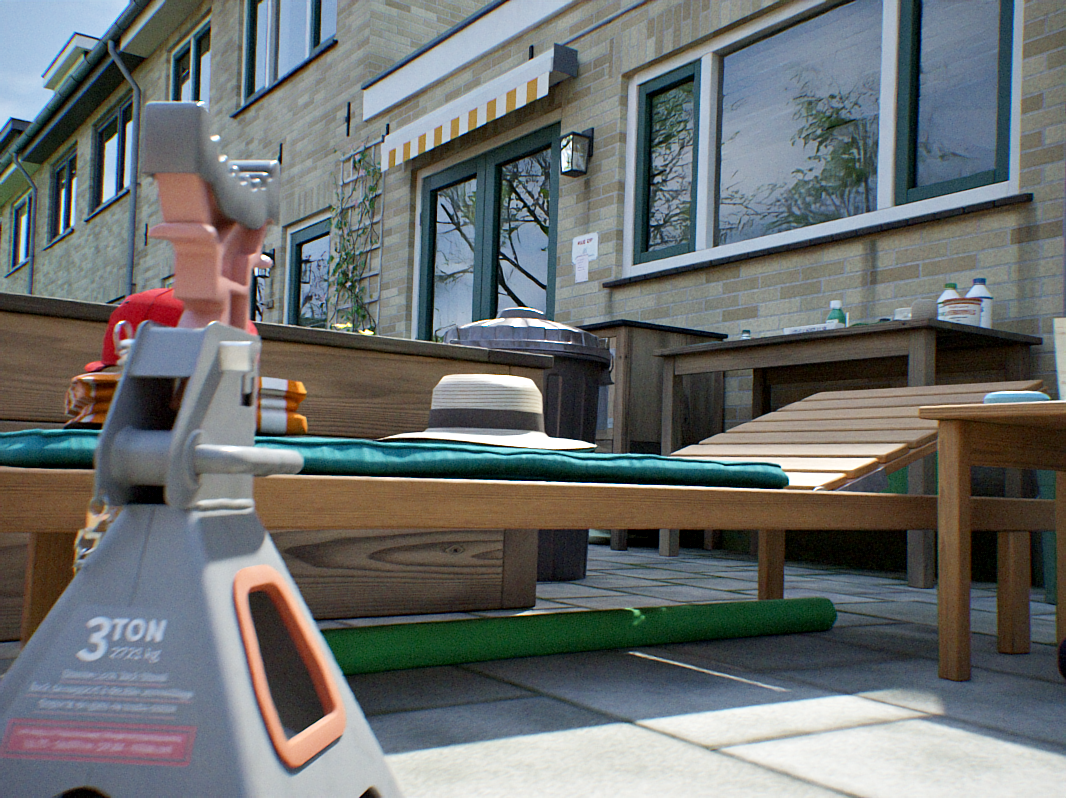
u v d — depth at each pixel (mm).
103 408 1200
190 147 772
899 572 3753
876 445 1888
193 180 785
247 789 682
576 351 2921
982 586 3338
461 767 1051
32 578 1542
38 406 1766
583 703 1366
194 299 818
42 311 1761
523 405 1640
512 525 1328
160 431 766
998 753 1208
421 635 1564
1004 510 1940
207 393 781
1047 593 2897
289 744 745
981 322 3542
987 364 3595
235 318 869
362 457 1245
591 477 1465
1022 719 1394
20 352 1754
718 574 3354
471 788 984
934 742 1243
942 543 1667
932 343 3221
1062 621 1843
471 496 1295
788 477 1668
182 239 800
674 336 4486
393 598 2122
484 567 2247
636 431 4347
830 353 3490
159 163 775
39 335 1771
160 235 794
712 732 1238
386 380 2128
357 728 880
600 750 1134
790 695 1474
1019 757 1196
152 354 780
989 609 2678
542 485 1357
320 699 910
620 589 2785
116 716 708
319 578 2033
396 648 1530
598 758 1102
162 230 793
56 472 1031
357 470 1236
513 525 1329
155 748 696
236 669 724
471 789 981
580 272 5581
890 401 2225
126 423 771
